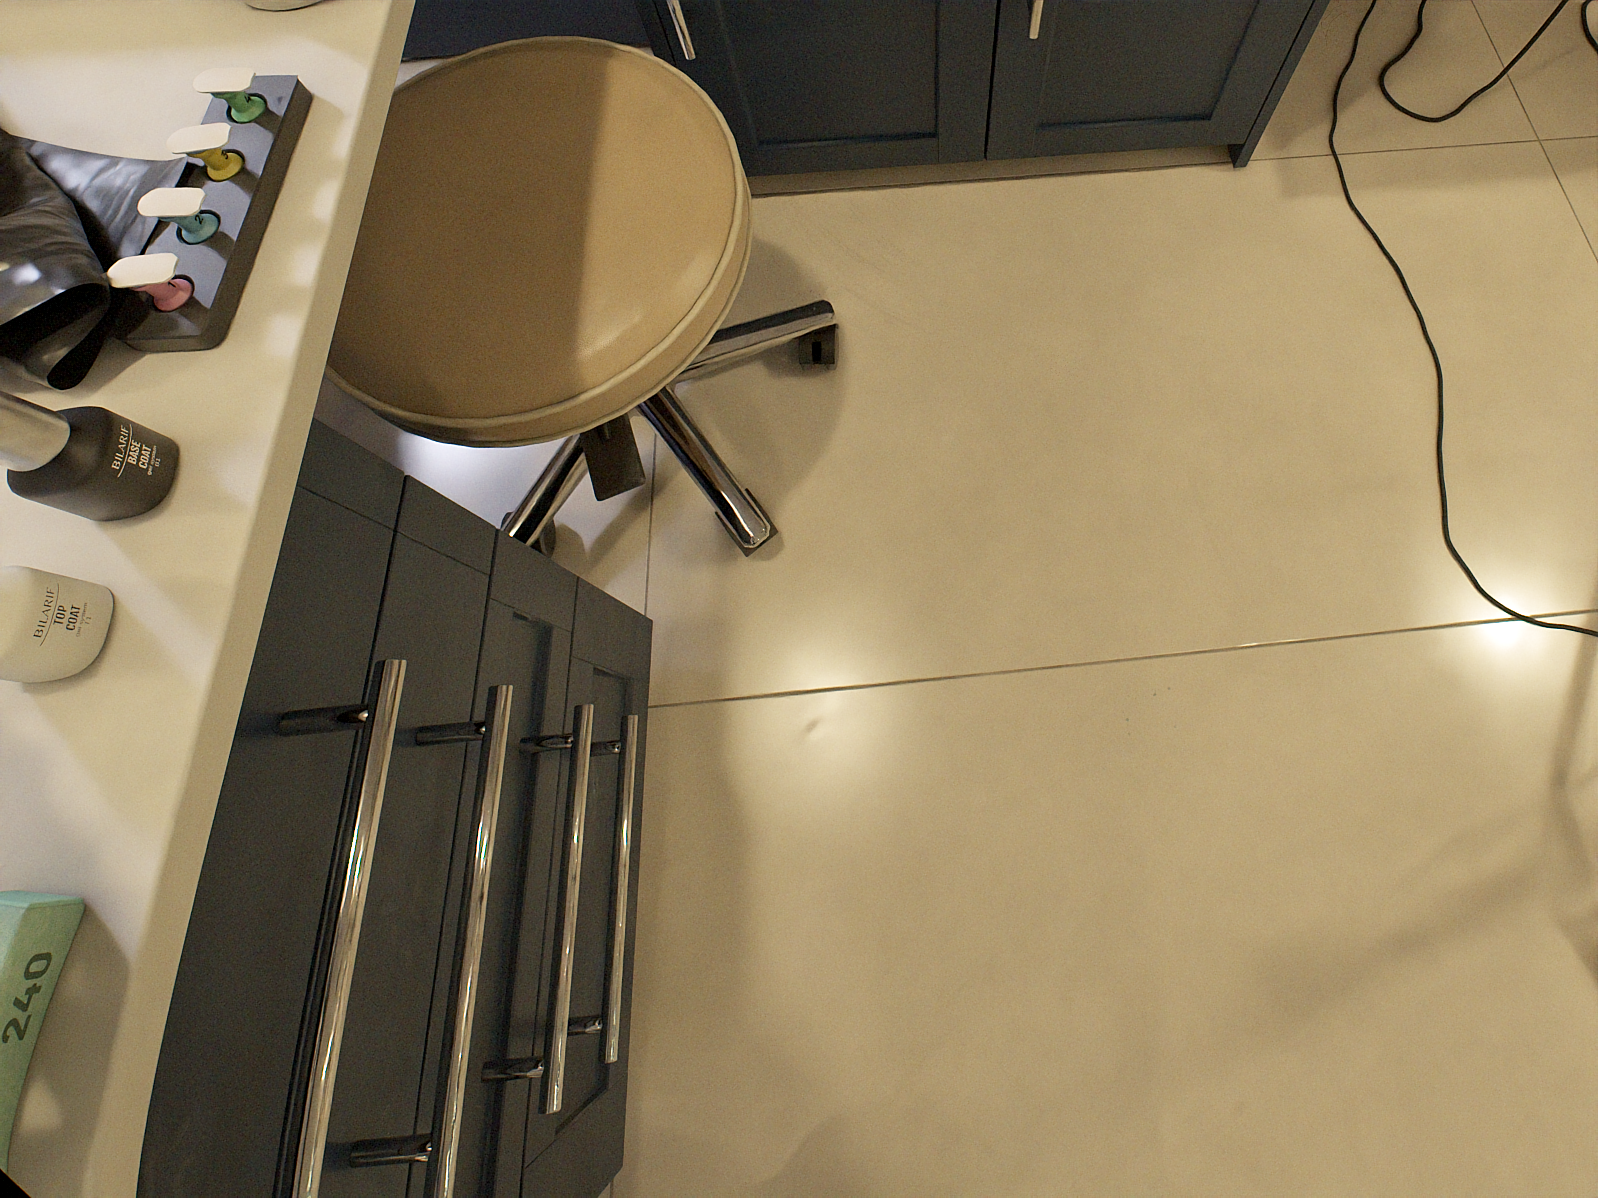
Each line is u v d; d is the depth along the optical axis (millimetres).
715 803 953
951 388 1177
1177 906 918
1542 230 1306
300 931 398
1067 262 1268
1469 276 1268
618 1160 752
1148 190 1327
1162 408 1169
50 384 367
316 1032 344
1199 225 1300
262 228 413
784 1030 865
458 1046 437
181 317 380
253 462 364
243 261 401
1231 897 922
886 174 1332
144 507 350
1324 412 1170
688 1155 822
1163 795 964
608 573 1060
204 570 345
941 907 914
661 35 999
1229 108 1209
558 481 1009
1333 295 1251
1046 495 1114
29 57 460
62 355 359
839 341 1205
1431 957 902
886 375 1184
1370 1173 825
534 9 1345
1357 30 1481
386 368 684
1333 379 1192
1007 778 969
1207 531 1096
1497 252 1288
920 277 1253
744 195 798
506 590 624
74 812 307
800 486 1113
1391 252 1285
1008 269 1261
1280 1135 836
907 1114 838
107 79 454
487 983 573
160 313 381
